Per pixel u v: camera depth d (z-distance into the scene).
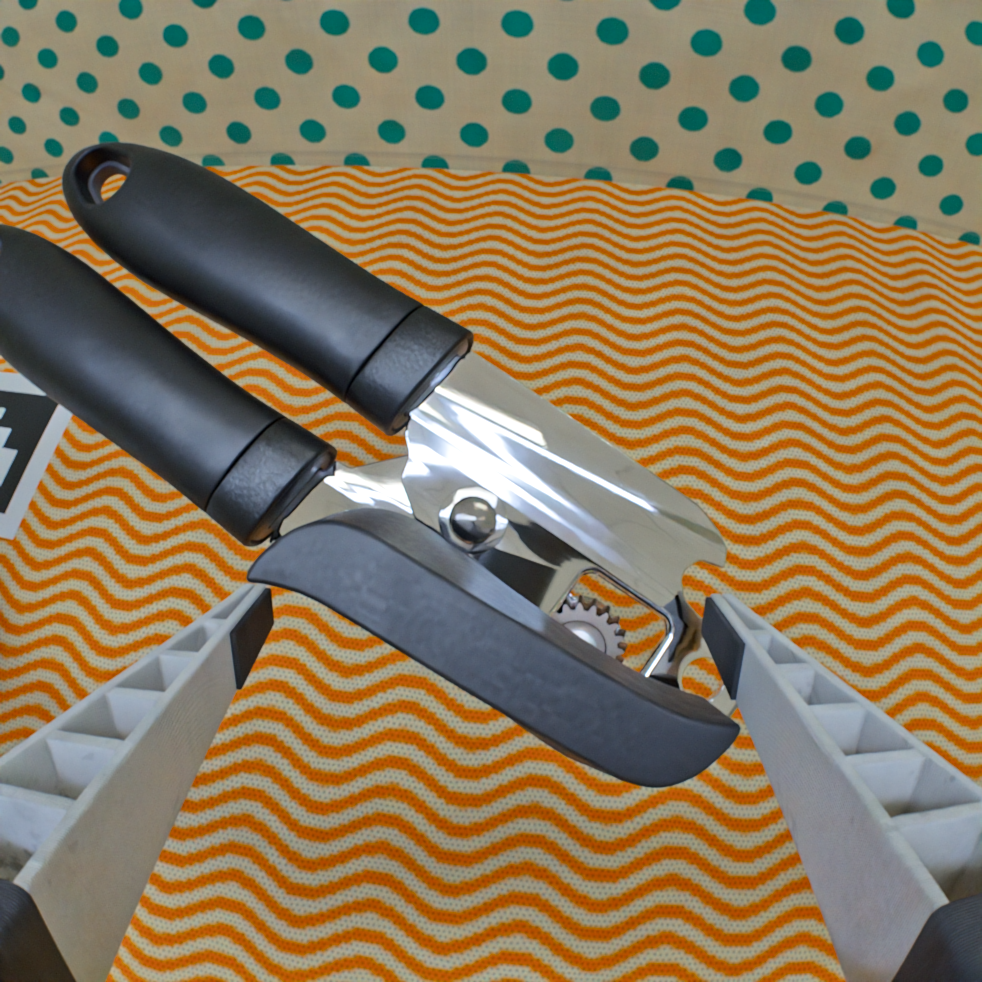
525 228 0.414
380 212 0.424
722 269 0.395
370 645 0.292
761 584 0.300
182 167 0.150
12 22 0.352
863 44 0.321
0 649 0.291
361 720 0.277
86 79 0.398
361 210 0.426
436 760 0.268
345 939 0.235
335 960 0.231
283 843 0.253
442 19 0.357
